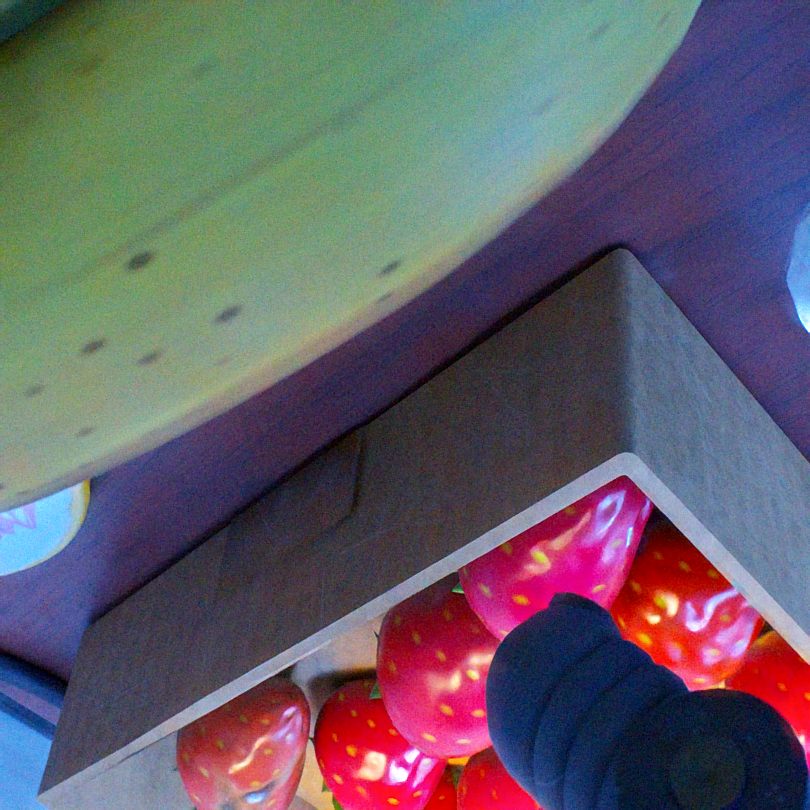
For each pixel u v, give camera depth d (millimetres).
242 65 85
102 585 306
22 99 92
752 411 229
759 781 92
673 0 95
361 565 228
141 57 88
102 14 91
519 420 211
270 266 90
